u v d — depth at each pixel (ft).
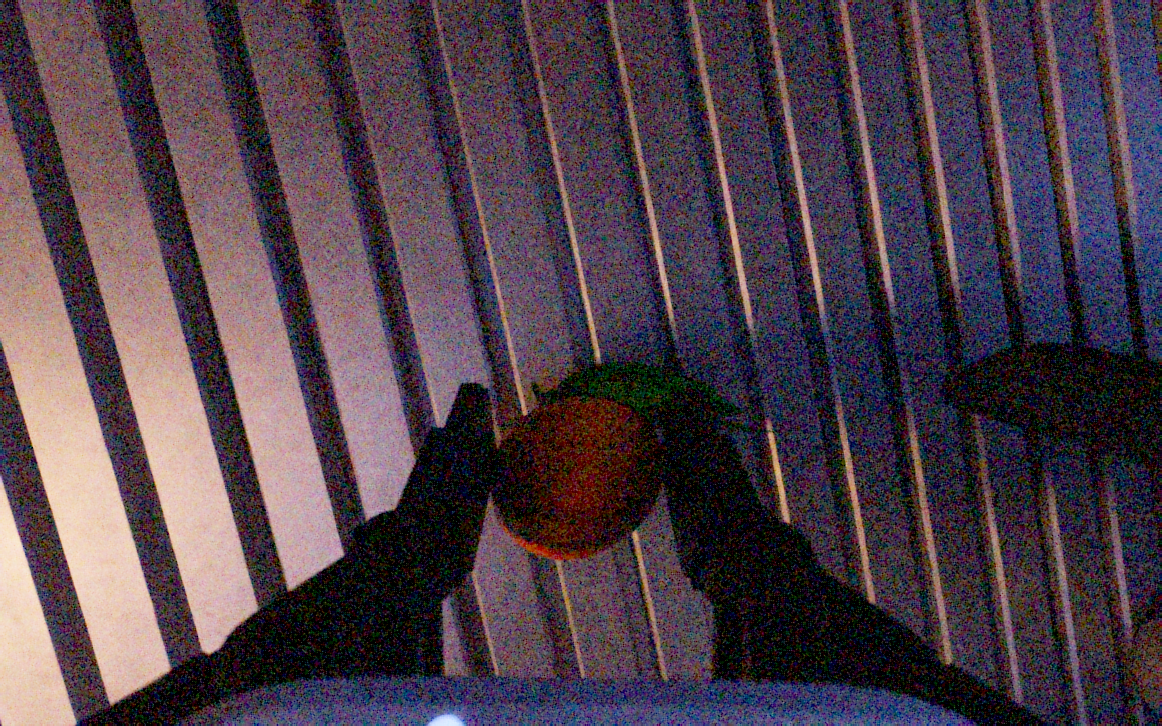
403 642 0.193
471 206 0.499
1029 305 0.557
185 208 0.460
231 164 0.429
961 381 0.306
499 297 0.471
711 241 0.500
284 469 0.447
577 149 0.474
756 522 0.253
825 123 0.511
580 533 0.316
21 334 0.411
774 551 0.243
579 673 0.538
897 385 0.549
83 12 0.408
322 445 0.455
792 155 0.511
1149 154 0.573
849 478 0.537
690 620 0.512
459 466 0.277
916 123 0.548
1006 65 0.539
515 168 0.466
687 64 0.519
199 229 0.428
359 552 0.236
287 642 0.205
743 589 0.229
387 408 0.458
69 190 0.439
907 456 0.558
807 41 0.504
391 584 0.215
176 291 0.429
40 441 0.417
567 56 0.468
